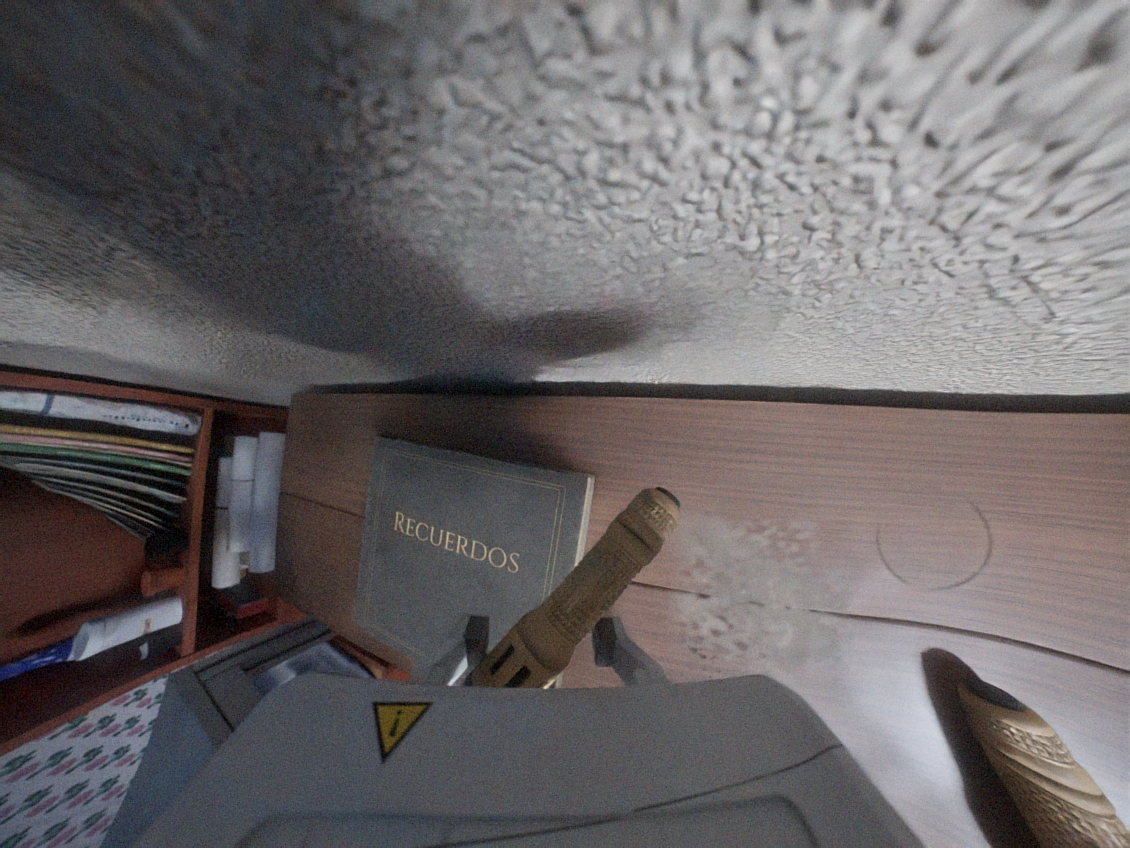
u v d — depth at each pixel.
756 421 0.231
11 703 0.591
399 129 0.062
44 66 0.055
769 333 0.154
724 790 0.065
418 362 0.281
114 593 0.771
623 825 0.060
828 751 0.070
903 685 0.177
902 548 0.188
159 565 0.802
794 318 0.135
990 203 0.062
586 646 0.256
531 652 0.121
